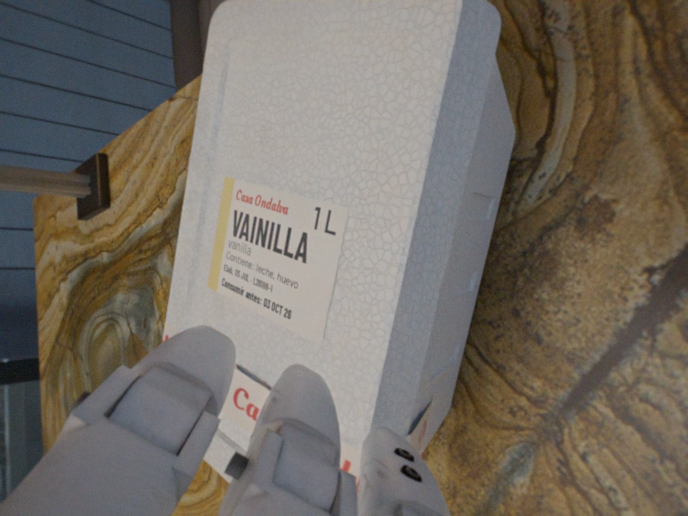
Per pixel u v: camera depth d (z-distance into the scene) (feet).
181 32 5.500
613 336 0.734
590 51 0.762
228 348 0.298
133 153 1.712
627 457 0.719
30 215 4.139
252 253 0.735
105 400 0.189
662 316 0.694
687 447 0.673
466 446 0.883
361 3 0.599
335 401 0.614
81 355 1.960
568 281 0.776
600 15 0.754
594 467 0.747
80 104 4.573
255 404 0.711
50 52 4.465
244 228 0.749
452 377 0.852
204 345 0.275
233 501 0.206
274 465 0.211
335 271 0.627
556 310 0.787
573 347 0.770
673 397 0.684
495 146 0.730
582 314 0.762
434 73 0.531
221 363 0.268
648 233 0.707
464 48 0.537
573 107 0.776
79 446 0.164
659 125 0.701
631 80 0.725
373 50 0.596
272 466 0.210
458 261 0.707
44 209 2.251
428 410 0.752
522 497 0.817
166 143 1.571
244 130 0.756
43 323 2.232
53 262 2.169
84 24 4.717
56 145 4.367
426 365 0.693
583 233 0.763
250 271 0.737
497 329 0.850
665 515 0.688
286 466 0.218
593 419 0.750
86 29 4.724
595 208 0.753
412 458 0.292
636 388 0.713
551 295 0.793
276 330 0.700
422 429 0.740
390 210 0.565
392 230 0.563
